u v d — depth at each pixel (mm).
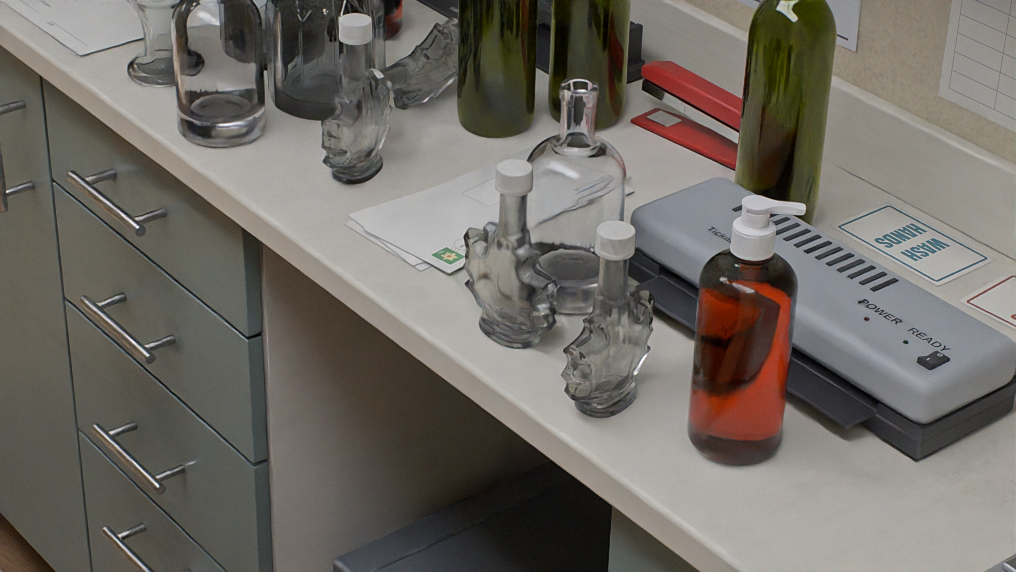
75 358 2381
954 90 1831
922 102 1867
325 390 2104
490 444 2302
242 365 2038
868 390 1571
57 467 2539
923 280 1783
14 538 2885
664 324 1714
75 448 2470
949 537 1483
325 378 2096
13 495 2701
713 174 1936
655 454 1560
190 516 2259
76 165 2206
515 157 1944
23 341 2496
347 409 2136
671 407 1612
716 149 1961
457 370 1668
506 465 2335
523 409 1610
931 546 1474
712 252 1679
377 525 2242
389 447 2200
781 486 1529
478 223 1837
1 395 2618
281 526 2149
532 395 1622
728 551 1464
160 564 2372
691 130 1994
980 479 1543
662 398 1622
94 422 2396
